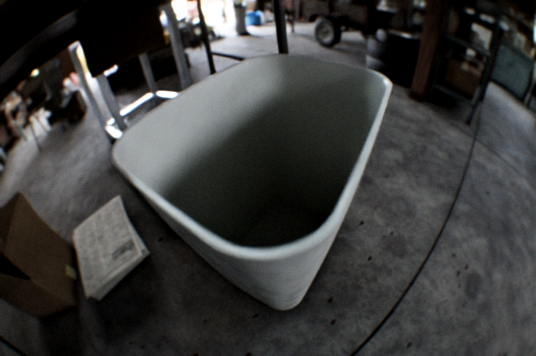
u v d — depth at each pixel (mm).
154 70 1841
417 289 499
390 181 802
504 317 320
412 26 3194
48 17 86
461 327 371
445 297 457
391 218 684
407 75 1439
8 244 212
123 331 425
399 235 635
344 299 516
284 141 564
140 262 602
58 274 423
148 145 278
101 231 631
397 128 1062
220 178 455
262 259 122
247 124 475
